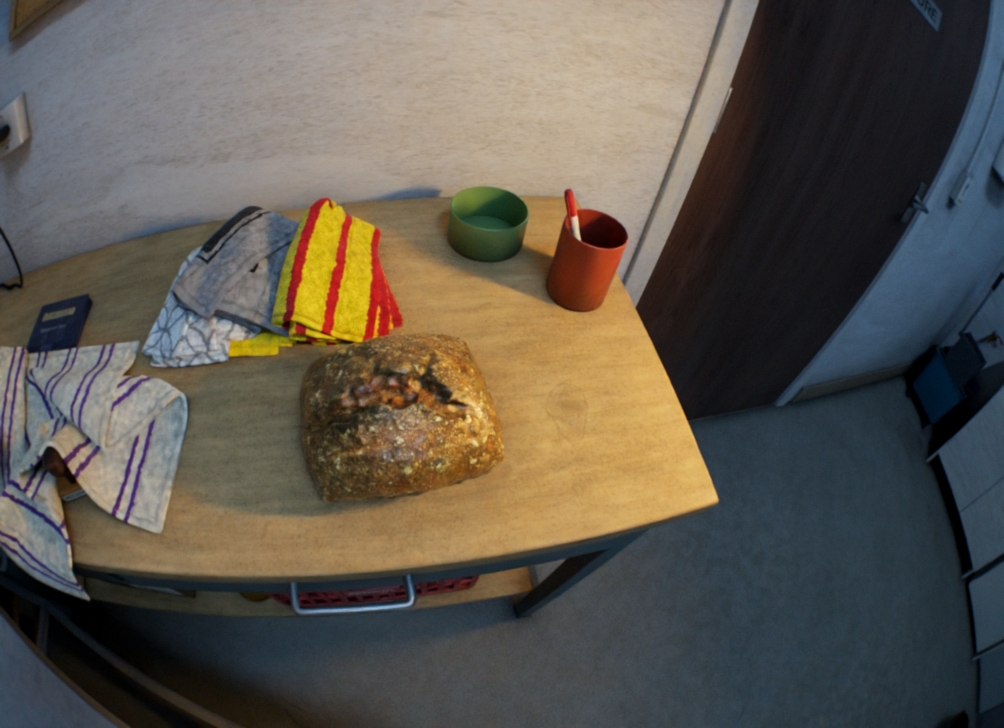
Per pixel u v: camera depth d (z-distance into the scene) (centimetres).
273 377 44.3
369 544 36.5
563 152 64.9
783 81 56.9
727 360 127.0
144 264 50.8
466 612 110.1
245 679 86.6
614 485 42.9
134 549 30.6
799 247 92.7
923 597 115.8
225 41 38.2
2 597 52.3
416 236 59.4
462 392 37.5
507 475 42.2
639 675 103.3
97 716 27.0
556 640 108.2
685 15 47.4
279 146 53.2
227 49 39.2
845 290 112.1
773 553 128.3
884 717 84.0
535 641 107.5
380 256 56.4
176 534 32.8
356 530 37.0
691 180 71.5
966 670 84.8
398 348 38.3
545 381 48.8
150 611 89.0
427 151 60.3
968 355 138.1
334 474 34.2
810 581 122.4
